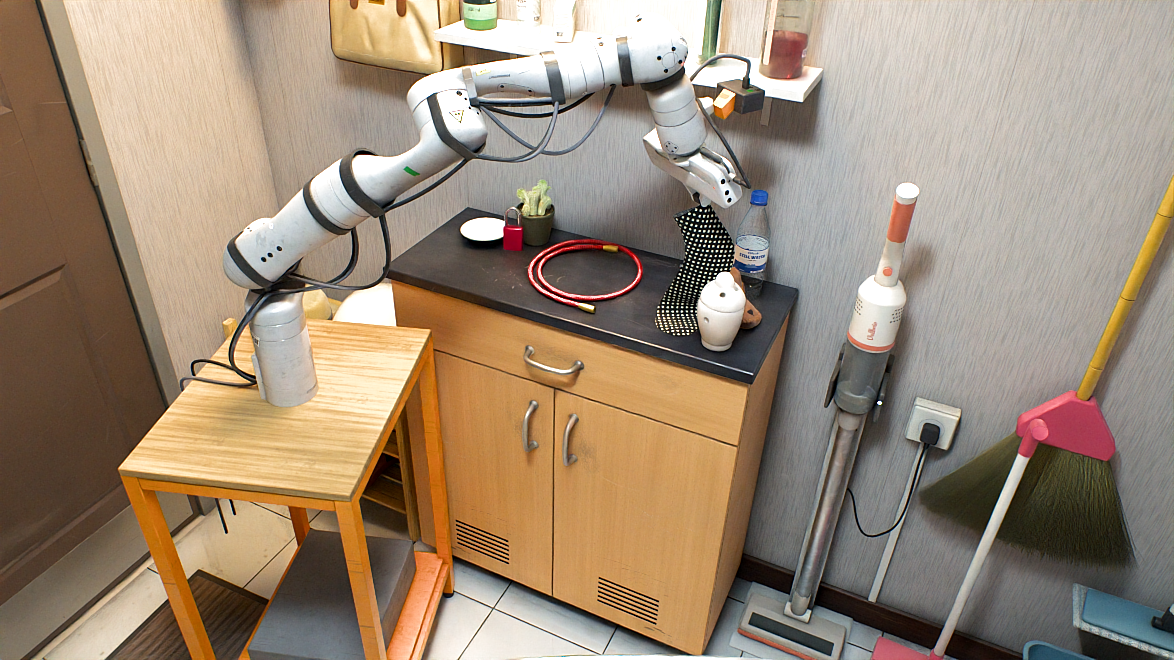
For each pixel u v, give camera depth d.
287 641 1.700
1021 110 1.361
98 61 1.686
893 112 1.450
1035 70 1.323
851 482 1.886
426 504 2.074
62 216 1.706
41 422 1.784
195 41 1.885
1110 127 1.317
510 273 1.697
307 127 2.070
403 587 1.887
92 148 1.714
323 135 2.060
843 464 1.728
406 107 1.906
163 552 1.427
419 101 1.114
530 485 1.861
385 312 1.991
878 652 1.896
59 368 1.790
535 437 1.774
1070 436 1.529
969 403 1.662
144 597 2.074
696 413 1.548
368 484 2.261
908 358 1.671
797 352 1.778
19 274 1.654
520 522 1.944
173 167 1.921
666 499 1.695
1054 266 1.460
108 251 1.825
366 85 1.924
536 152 1.152
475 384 1.774
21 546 1.816
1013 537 1.686
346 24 1.725
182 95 1.892
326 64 1.945
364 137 2.006
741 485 1.741
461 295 1.644
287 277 1.382
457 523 2.057
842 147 1.519
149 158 1.856
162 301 1.992
